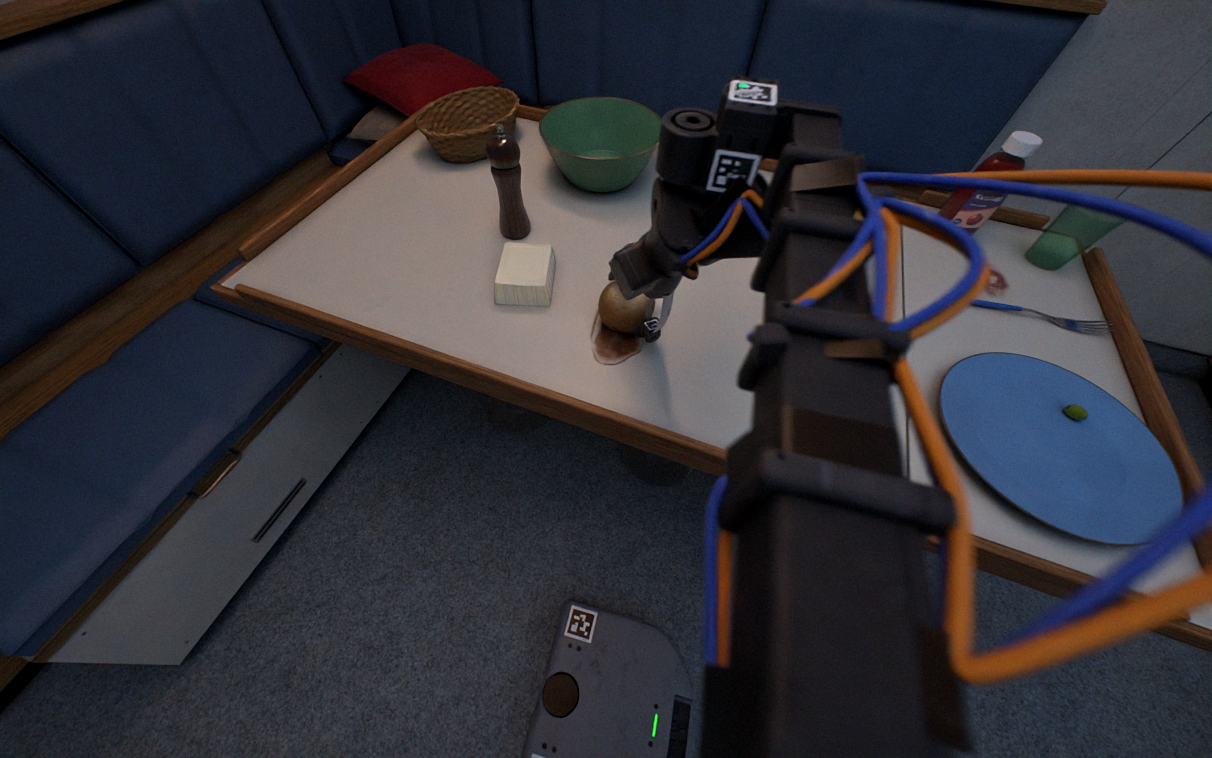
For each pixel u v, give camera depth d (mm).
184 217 1097
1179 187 157
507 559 1169
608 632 938
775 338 173
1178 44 999
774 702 109
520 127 1012
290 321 683
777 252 231
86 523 757
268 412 974
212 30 1035
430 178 886
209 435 869
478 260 748
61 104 850
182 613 932
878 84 1184
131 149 965
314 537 1191
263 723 964
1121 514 504
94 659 795
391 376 1349
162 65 971
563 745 831
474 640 1062
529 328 663
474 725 970
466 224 804
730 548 179
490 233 790
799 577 124
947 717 106
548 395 565
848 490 132
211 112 1087
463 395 1460
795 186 246
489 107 986
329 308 678
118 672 1012
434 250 761
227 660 1029
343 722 968
